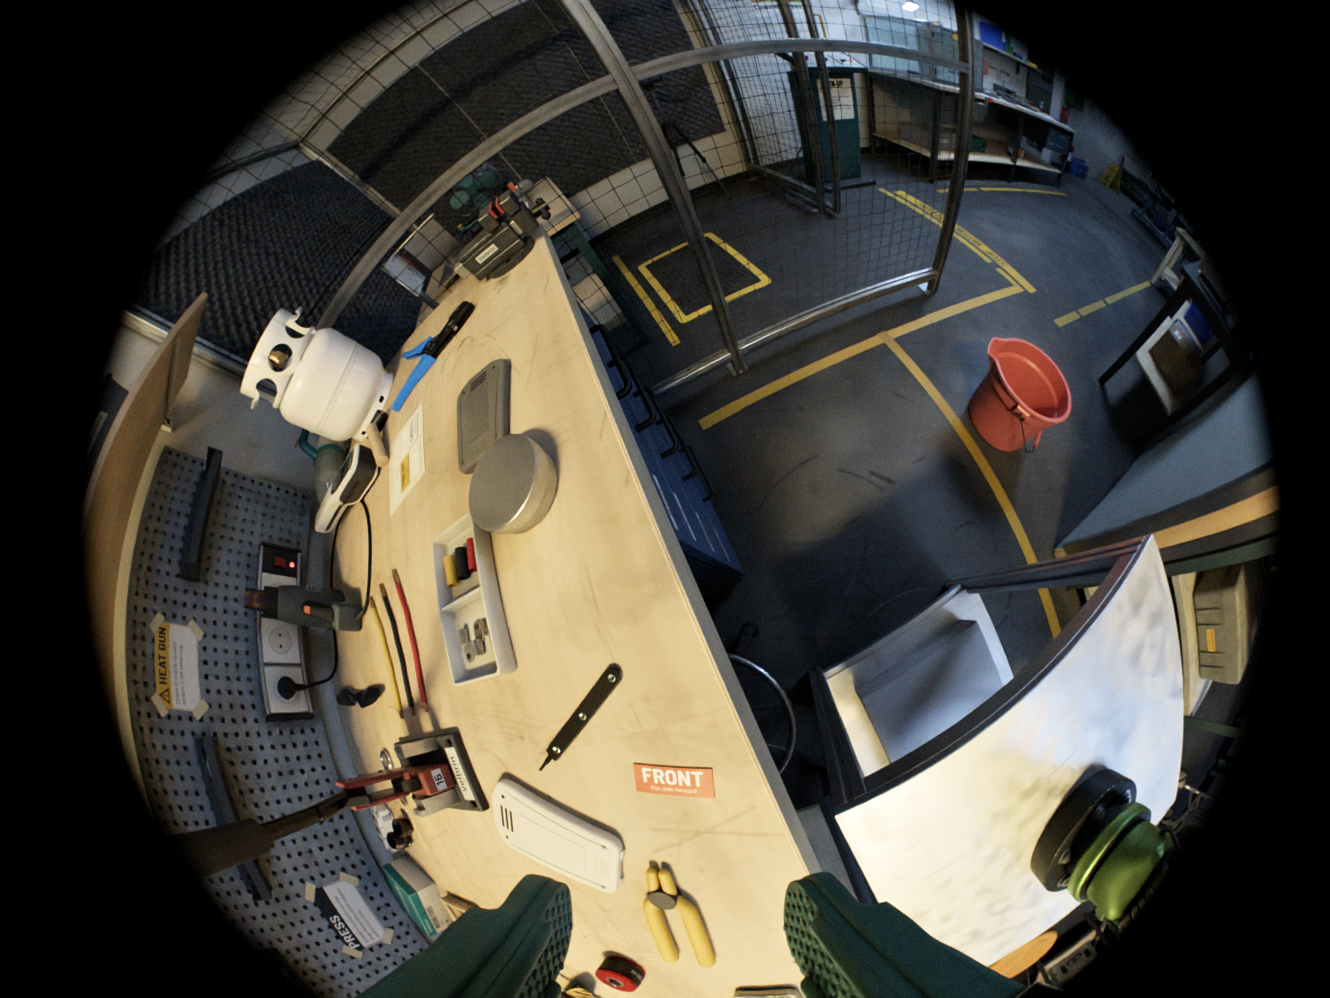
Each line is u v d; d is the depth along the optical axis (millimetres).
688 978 135
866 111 900
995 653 655
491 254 384
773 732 962
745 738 188
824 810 839
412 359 477
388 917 170
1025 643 721
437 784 221
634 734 211
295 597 312
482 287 438
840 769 333
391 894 218
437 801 214
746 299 1310
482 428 306
